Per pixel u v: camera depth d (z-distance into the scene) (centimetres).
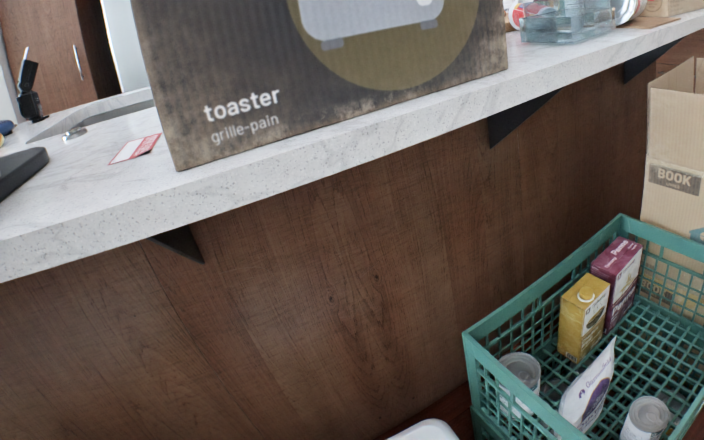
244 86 26.8
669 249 70.3
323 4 29.4
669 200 68.8
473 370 55.6
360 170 61.5
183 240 40.3
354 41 31.4
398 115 31.5
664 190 69.4
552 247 97.4
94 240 19.2
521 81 39.1
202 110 25.2
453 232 75.2
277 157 26.2
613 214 116.1
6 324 31.0
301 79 29.3
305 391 60.7
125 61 160.9
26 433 30.7
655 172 70.5
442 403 81.7
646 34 54.7
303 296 58.4
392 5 33.0
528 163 85.1
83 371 37.6
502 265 86.2
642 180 125.8
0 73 127.9
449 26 36.9
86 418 37.2
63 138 41.3
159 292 44.8
